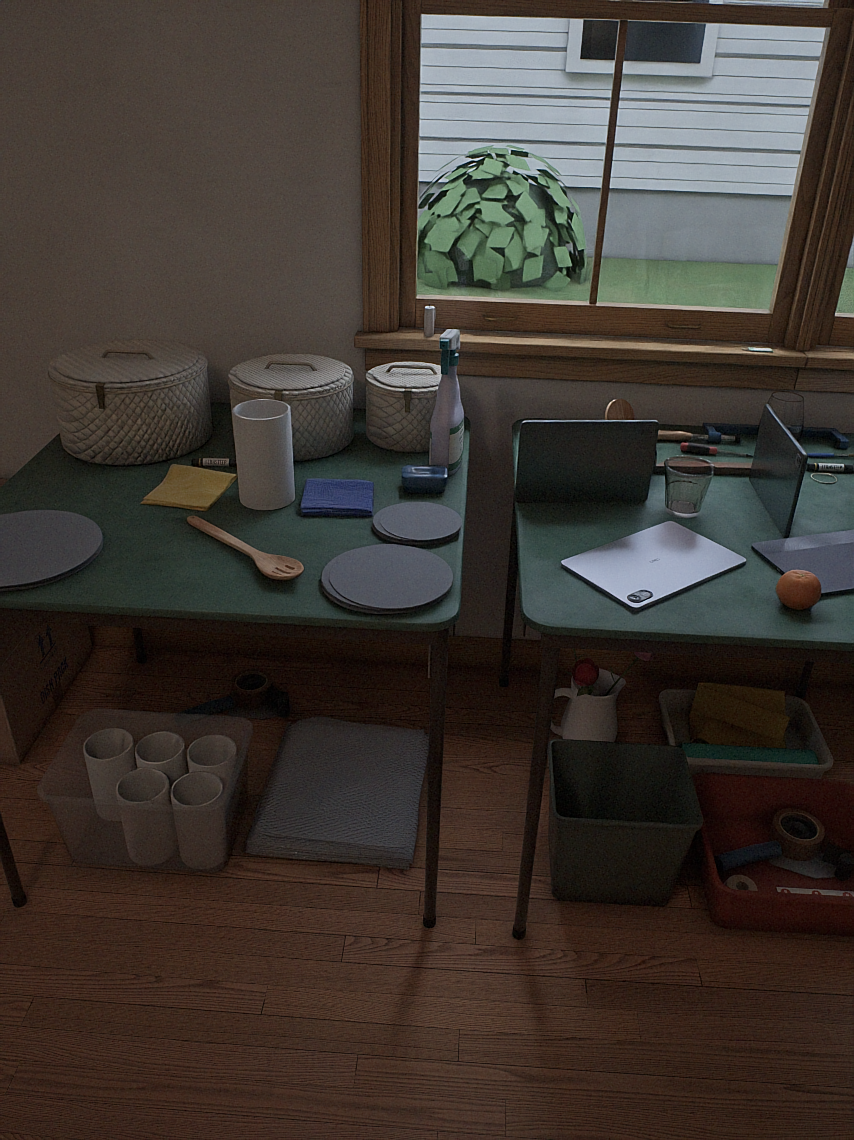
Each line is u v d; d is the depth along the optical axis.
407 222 1.914
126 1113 1.405
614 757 1.833
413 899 1.773
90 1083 1.444
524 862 1.598
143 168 1.863
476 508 2.205
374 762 2.103
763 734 2.154
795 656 1.333
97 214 1.915
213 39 1.738
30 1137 1.369
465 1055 1.502
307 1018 1.552
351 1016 1.557
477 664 2.422
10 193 1.904
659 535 1.563
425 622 1.331
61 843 1.871
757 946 1.696
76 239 1.943
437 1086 1.456
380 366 1.898
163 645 2.457
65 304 2.016
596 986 1.618
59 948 1.657
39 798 1.978
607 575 1.443
